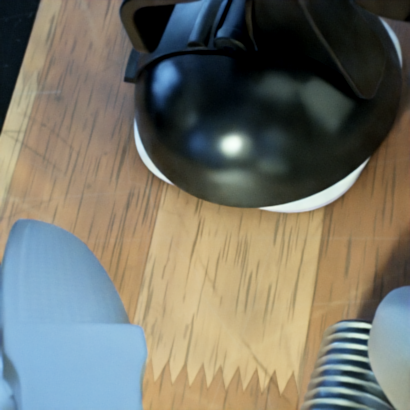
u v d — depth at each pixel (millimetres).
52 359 101
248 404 233
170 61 248
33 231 127
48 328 105
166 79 248
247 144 240
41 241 124
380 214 248
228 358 239
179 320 246
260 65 237
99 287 118
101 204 266
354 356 211
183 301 248
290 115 237
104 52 289
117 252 258
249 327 241
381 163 254
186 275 251
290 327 239
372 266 242
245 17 229
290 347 237
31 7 1450
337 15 230
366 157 249
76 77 287
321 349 219
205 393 236
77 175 272
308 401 211
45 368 100
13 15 1451
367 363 211
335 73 239
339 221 249
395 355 181
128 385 100
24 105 287
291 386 233
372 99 245
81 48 292
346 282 241
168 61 248
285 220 252
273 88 236
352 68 235
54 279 116
